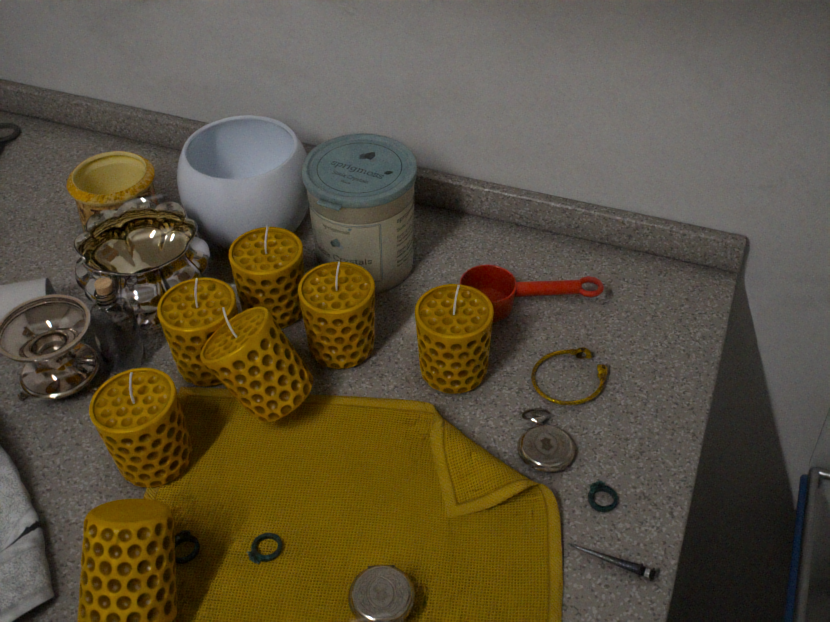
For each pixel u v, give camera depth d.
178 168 1.048
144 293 0.953
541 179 1.096
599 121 1.026
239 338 0.868
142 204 1.021
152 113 1.224
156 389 0.842
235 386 0.862
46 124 1.279
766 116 0.960
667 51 0.953
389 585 0.763
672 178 1.038
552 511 0.835
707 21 0.922
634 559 0.809
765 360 1.146
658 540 0.822
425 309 0.913
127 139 1.253
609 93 1.002
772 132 0.968
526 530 0.828
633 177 1.054
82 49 1.210
